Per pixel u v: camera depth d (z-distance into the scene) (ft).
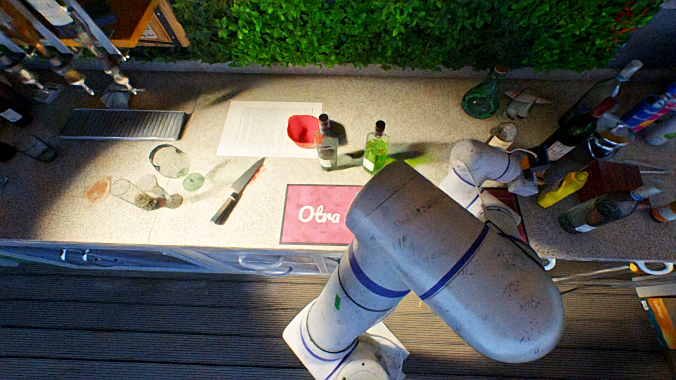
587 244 3.158
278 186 3.490
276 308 5.751
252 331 5.492
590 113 2.930
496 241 1.064
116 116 3.903
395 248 1.111
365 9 3.406
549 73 4.168
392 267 1.177
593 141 3.310
